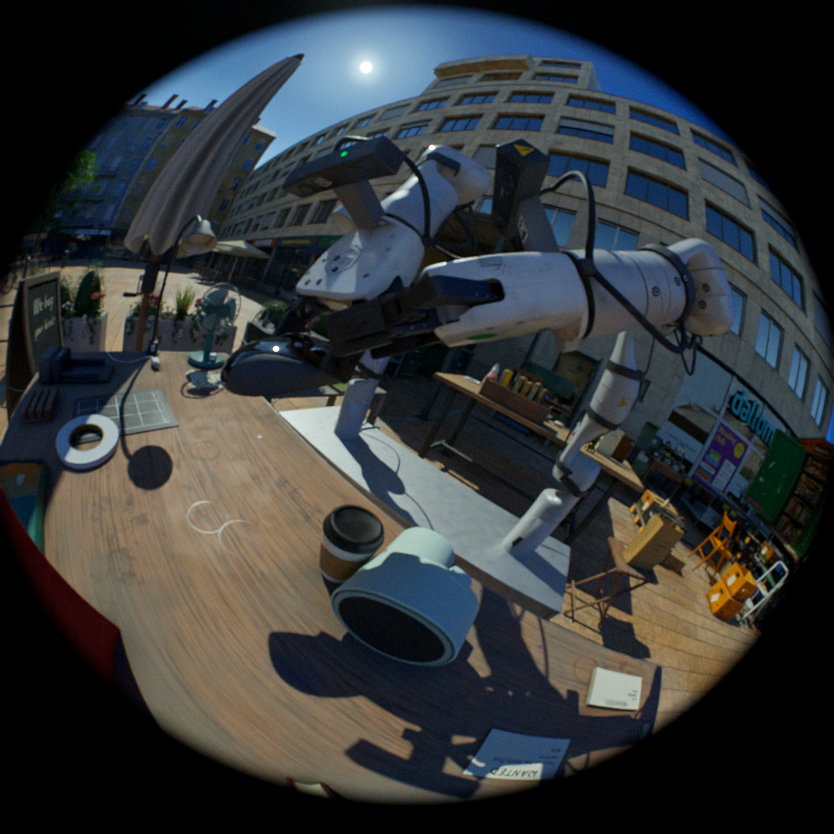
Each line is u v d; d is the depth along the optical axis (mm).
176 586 155
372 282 195
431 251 4376
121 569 120
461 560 553
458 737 84
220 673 93
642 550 806
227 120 387
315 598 234
